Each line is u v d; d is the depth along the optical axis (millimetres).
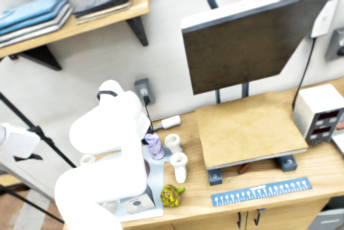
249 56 672
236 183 870
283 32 584
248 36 573
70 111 1141
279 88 1128
